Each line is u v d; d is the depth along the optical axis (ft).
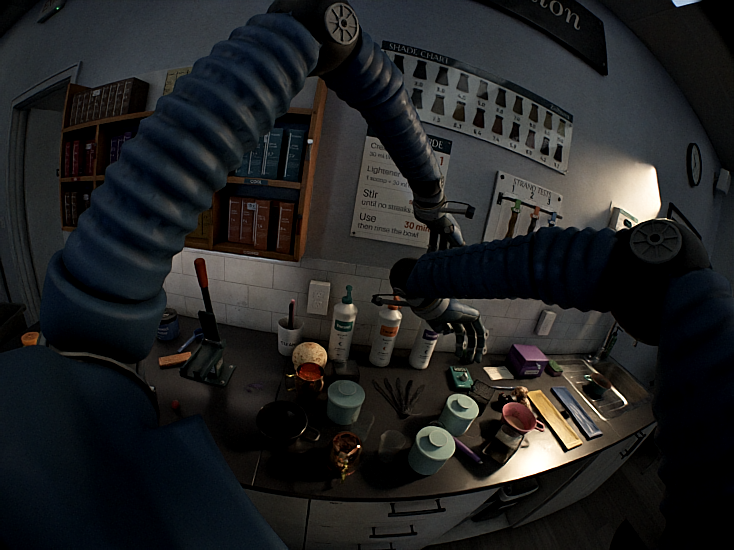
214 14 1.858
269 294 3.096
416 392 2.633
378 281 3.077
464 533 2.662
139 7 1.580
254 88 0.529
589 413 2.234
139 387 0.532
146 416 0.498
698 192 2.550
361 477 1.608
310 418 2.107
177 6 1.714
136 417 0.452
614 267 0.472
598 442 1.762
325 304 3.026
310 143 2.142
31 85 1.521
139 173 0.454
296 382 2.233
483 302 3.227
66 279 0.399
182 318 3.110
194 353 2.058
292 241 2.600
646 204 2.751
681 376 0.198
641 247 0.383
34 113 2.121
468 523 2.834
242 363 2.610
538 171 2.654
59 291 0.367
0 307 1.790
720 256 2.797
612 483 3.044
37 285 3.378
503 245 0.926
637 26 1.327
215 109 0.502
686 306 0.236
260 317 3.203
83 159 2.070
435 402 2.503
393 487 1.542
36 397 0.166
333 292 3.109
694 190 2.547
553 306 3.315
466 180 2.710
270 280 3.034
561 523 2.600
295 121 2.359
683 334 0.223
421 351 2.950
